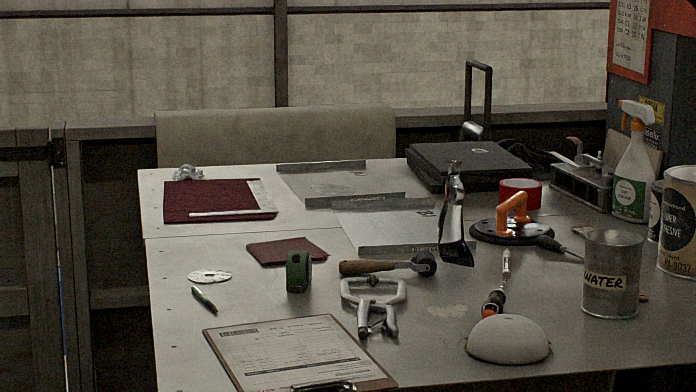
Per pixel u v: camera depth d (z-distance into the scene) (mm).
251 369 1678
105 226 3371
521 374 1673
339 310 1936
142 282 3440
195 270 2146
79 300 3289
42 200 3204
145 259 3424
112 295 3349
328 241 2335
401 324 1872
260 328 1841
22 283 3284
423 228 2429
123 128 3188
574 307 1955
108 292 3374
